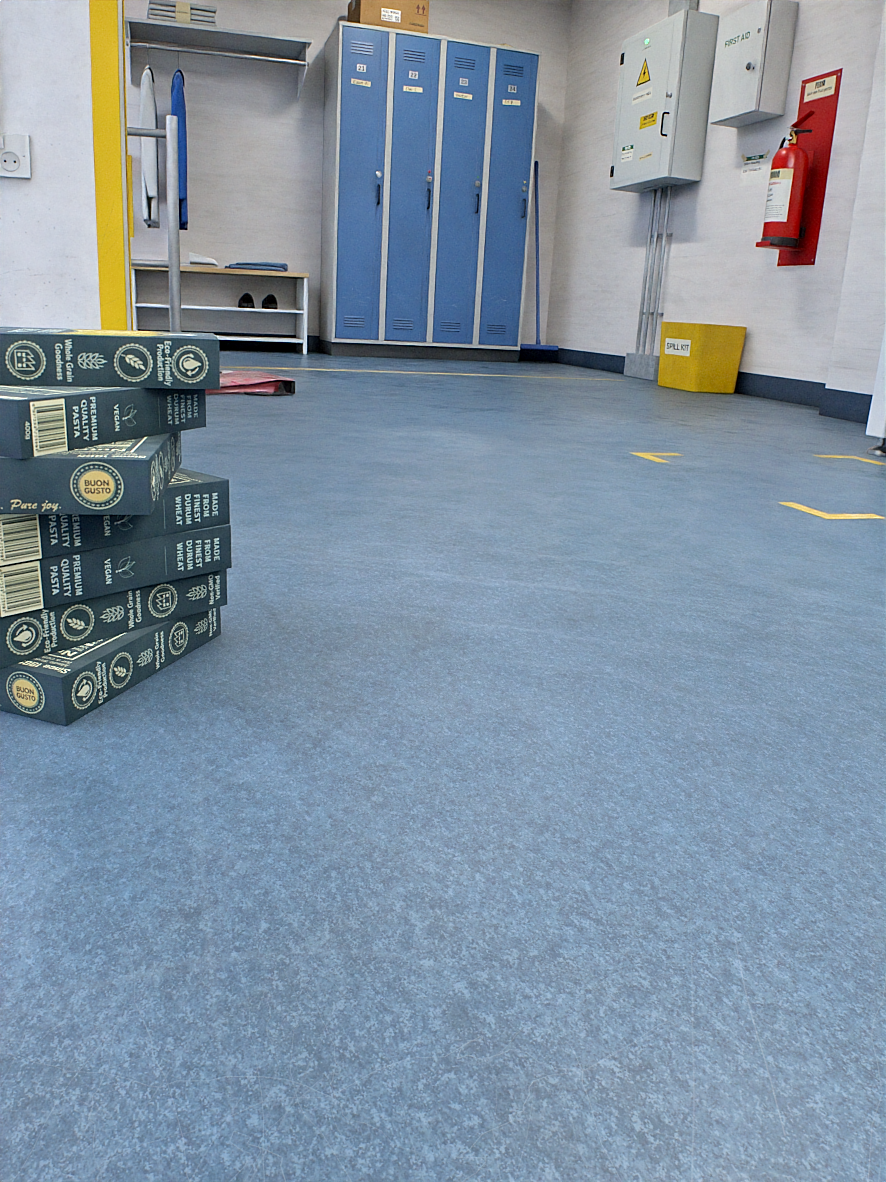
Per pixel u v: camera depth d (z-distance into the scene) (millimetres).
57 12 1699
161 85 4831
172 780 505
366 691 639
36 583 561
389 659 700
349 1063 319
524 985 363
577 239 5455
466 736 579
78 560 580
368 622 780
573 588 913
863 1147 292
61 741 541
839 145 3295
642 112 4292
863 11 3123
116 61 1756
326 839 458
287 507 1206
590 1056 328
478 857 450
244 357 4574
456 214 5107
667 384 4070
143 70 4780
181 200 4640
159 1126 288
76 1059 312
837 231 3338
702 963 381
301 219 5281
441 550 1031
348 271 5027
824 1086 318
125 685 615
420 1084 312
